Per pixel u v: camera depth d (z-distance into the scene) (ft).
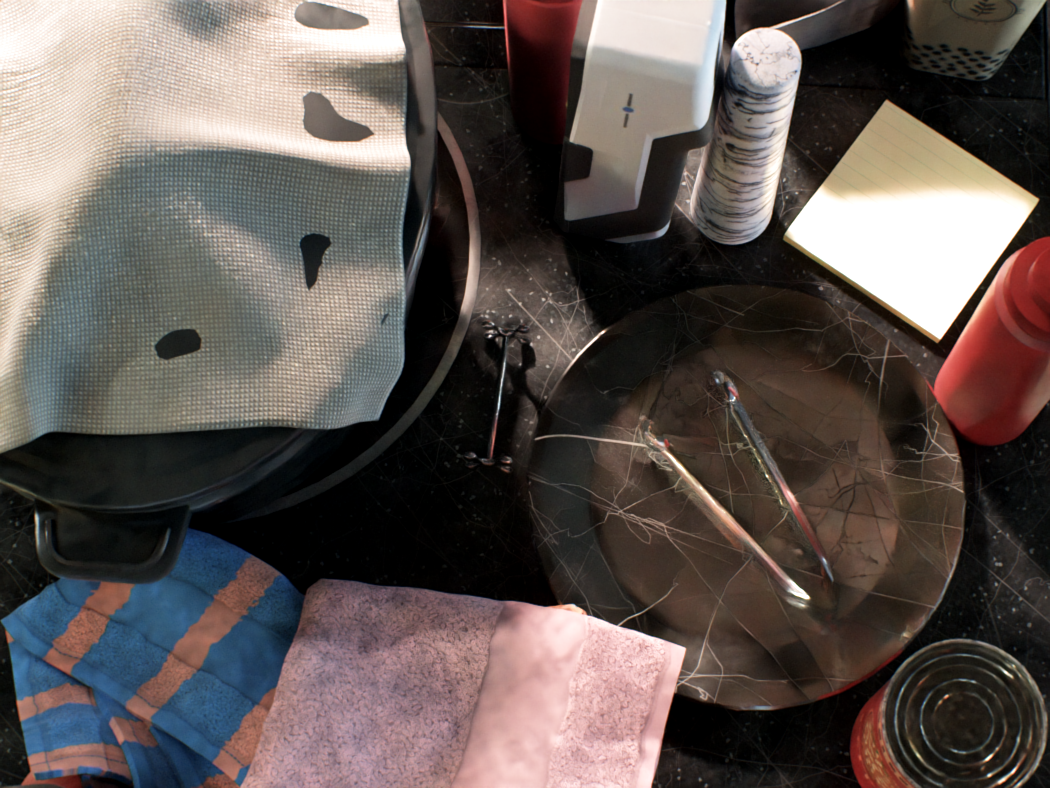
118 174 2.716
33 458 2.771
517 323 3.329
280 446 2.783
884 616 3.124
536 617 2.986
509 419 3.275
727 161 3.061
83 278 2.731
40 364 2.733
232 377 2.778
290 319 2.801
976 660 2.782
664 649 3.006
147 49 2.786
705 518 3.203
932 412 3.217
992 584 3.169
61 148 2.797
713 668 3.105
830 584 3.131
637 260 3.361
